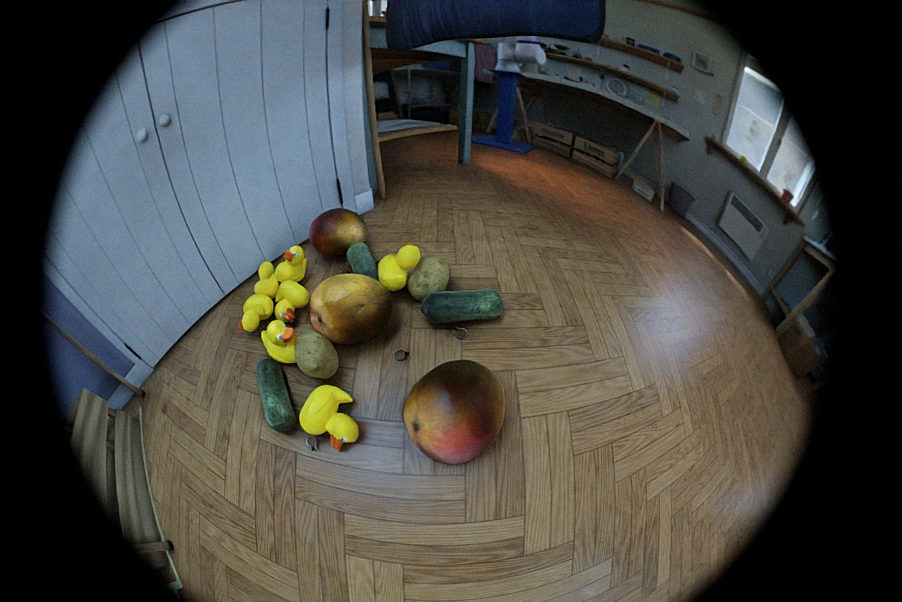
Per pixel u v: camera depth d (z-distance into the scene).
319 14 0.153
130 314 0.179
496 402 0.263
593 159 1.323
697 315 0.456
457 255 0.584
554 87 1.435
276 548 0.126
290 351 0.358
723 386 0.259
